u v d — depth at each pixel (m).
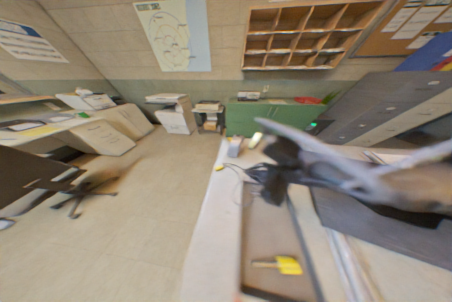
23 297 0.565
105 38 1.299
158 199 1.022
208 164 1.437
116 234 0.793
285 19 1.005
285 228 0.229
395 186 0.081
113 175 1.271
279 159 0.124
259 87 1.586
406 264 0.187
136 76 1.662
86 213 0.915
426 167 0.080
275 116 1.492
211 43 1.224
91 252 0.711
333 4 0.799
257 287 0.164
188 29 1.145
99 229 0.819
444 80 0.926
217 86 1.648
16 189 0.553
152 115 2.391
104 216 0.896
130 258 0.688
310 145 0.055
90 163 1.448
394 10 0.896
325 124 1.662
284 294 0.159
